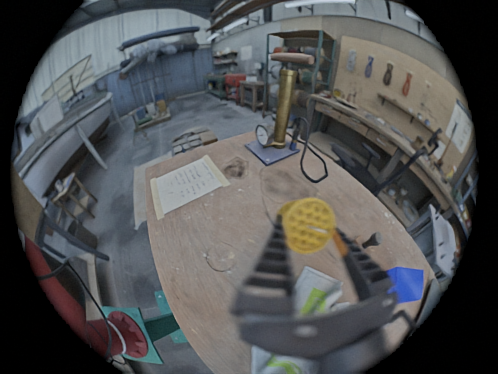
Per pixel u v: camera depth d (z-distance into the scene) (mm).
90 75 2117
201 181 379
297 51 1521
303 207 146
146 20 2142
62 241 552
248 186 369
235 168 421
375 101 1155
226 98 4445
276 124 430
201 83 5634
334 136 2076
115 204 1239
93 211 1093
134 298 560
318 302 152
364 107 1355
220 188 363
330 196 338
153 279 745
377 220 261
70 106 1299
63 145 746
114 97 3605
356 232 250
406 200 993
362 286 59
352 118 1153
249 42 2663
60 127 686
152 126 2915
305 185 370
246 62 3204
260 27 2084
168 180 380
